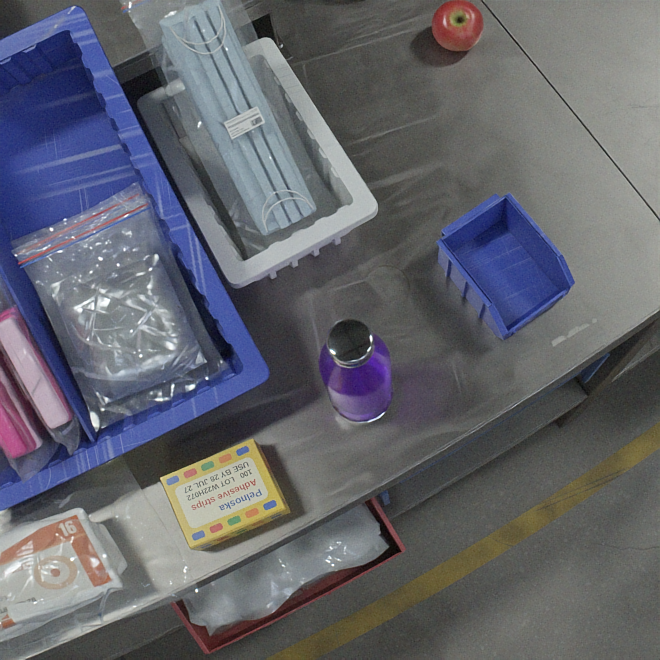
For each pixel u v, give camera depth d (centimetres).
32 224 97.8
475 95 118.8
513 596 166.1
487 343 99.3
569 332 99.5
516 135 115.0
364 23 126.3
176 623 133.2
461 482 181.7
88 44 91.4
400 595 167.4
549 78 119.9
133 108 119.4
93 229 91.2
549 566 169.5
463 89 119.4
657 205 108.3
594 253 105.1
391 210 109.7
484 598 166.2
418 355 98.8
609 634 159.5
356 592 168.1
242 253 106.5
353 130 116.4
